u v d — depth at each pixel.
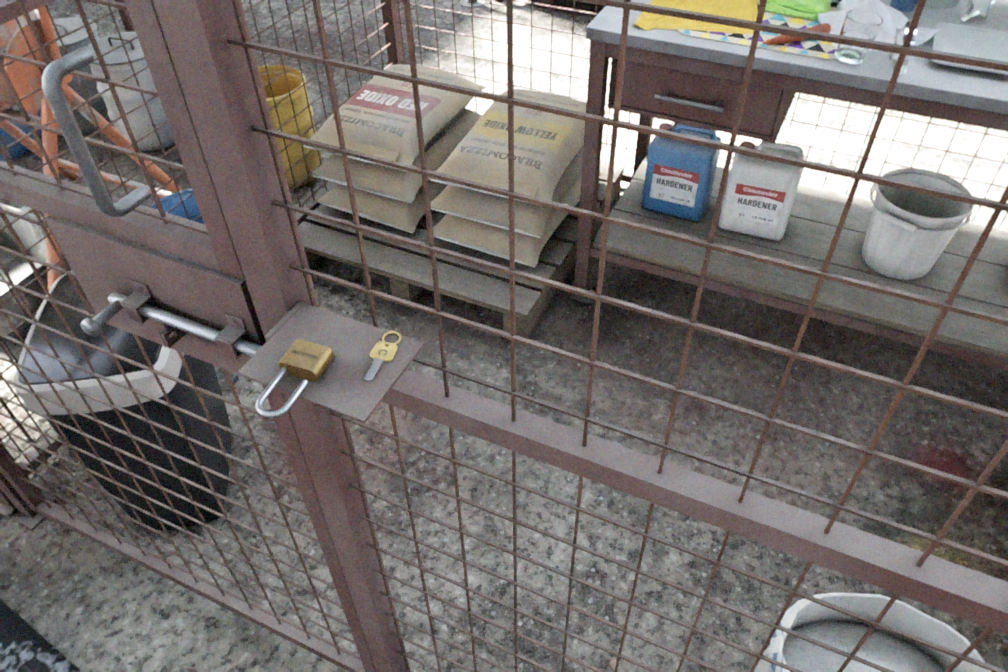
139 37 0.613
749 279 2.140
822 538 0.661
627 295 2.430
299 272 0.767
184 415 1.601
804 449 1.994
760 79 1.737
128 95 2.913
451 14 4.016
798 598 1.705
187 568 1.781
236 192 0.677
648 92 1.895
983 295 2.077
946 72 1.629
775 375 2.178
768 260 0.507
